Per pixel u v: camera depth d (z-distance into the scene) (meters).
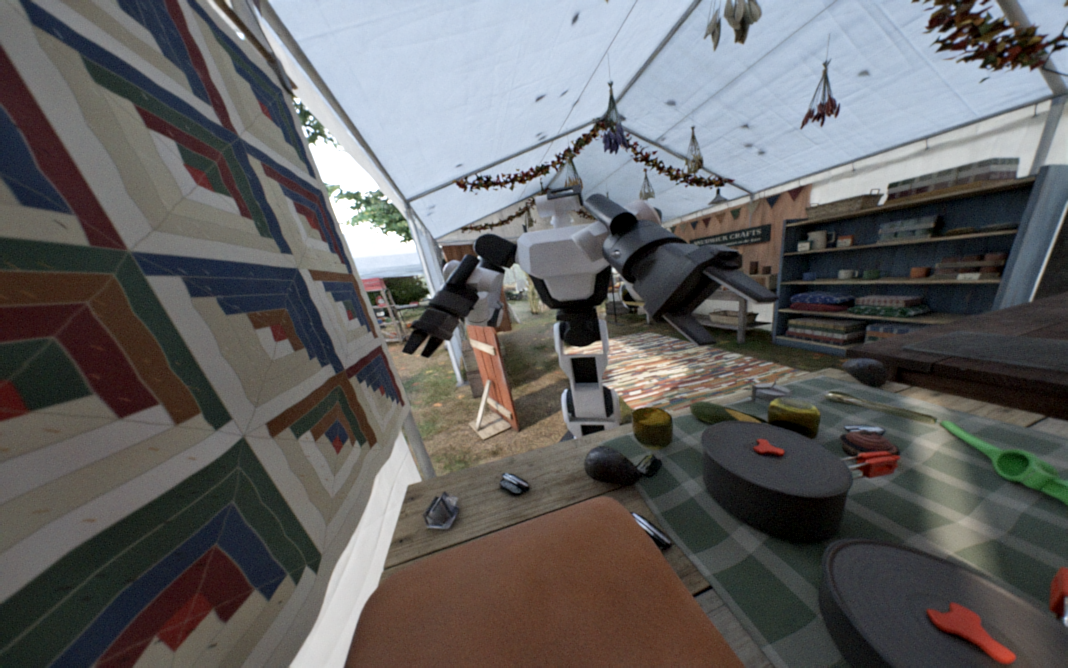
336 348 0.447
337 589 0.406
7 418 0.136
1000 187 1.467
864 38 1.381
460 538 0.385
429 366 3.232
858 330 2.252
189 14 0.324
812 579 0.293
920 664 0.193
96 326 0.172
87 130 0.197
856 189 2.242
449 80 1.106
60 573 0.139
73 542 0.146
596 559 0.217
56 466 0.146
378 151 1.354
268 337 0.310
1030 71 1.308
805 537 0.325
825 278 2.492
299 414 0.327
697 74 1.768
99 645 0.144
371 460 0.475
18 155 0.160
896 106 1.695
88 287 0.173
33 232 0.157
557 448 0.564
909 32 1.321
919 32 1.314
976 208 1.696
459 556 0.248
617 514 0.260
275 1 0.639
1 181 0.150
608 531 0.240
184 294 0.233
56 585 0.137
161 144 0.246
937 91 1.562
